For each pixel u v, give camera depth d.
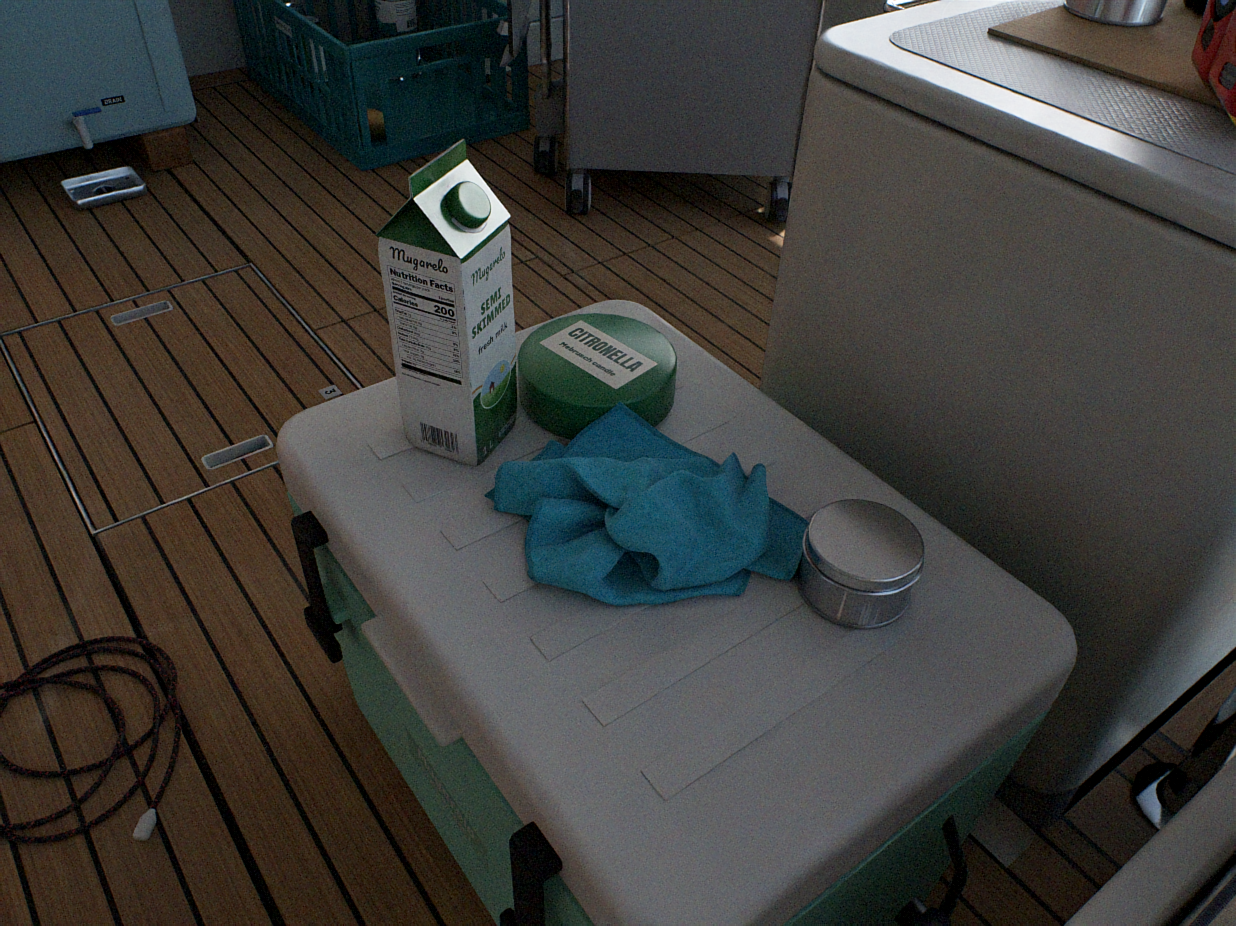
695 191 1.953
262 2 2.061
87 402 1.397
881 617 0.658
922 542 0.658
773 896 0.529
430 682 0.662
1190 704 1.064
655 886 0.527
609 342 0.832
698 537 0.698
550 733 0.596
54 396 1.405
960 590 0.693
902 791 0.578
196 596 1.134
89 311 1.571
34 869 0.890
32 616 1.105
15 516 1.221
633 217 1.863
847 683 0.630
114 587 1.147
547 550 0.697
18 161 1.953
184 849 0.908
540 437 0.803
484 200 0.665
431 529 0.722
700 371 0.881
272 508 1.245
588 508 0.713
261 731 1.003
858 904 0.676
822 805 0.566
